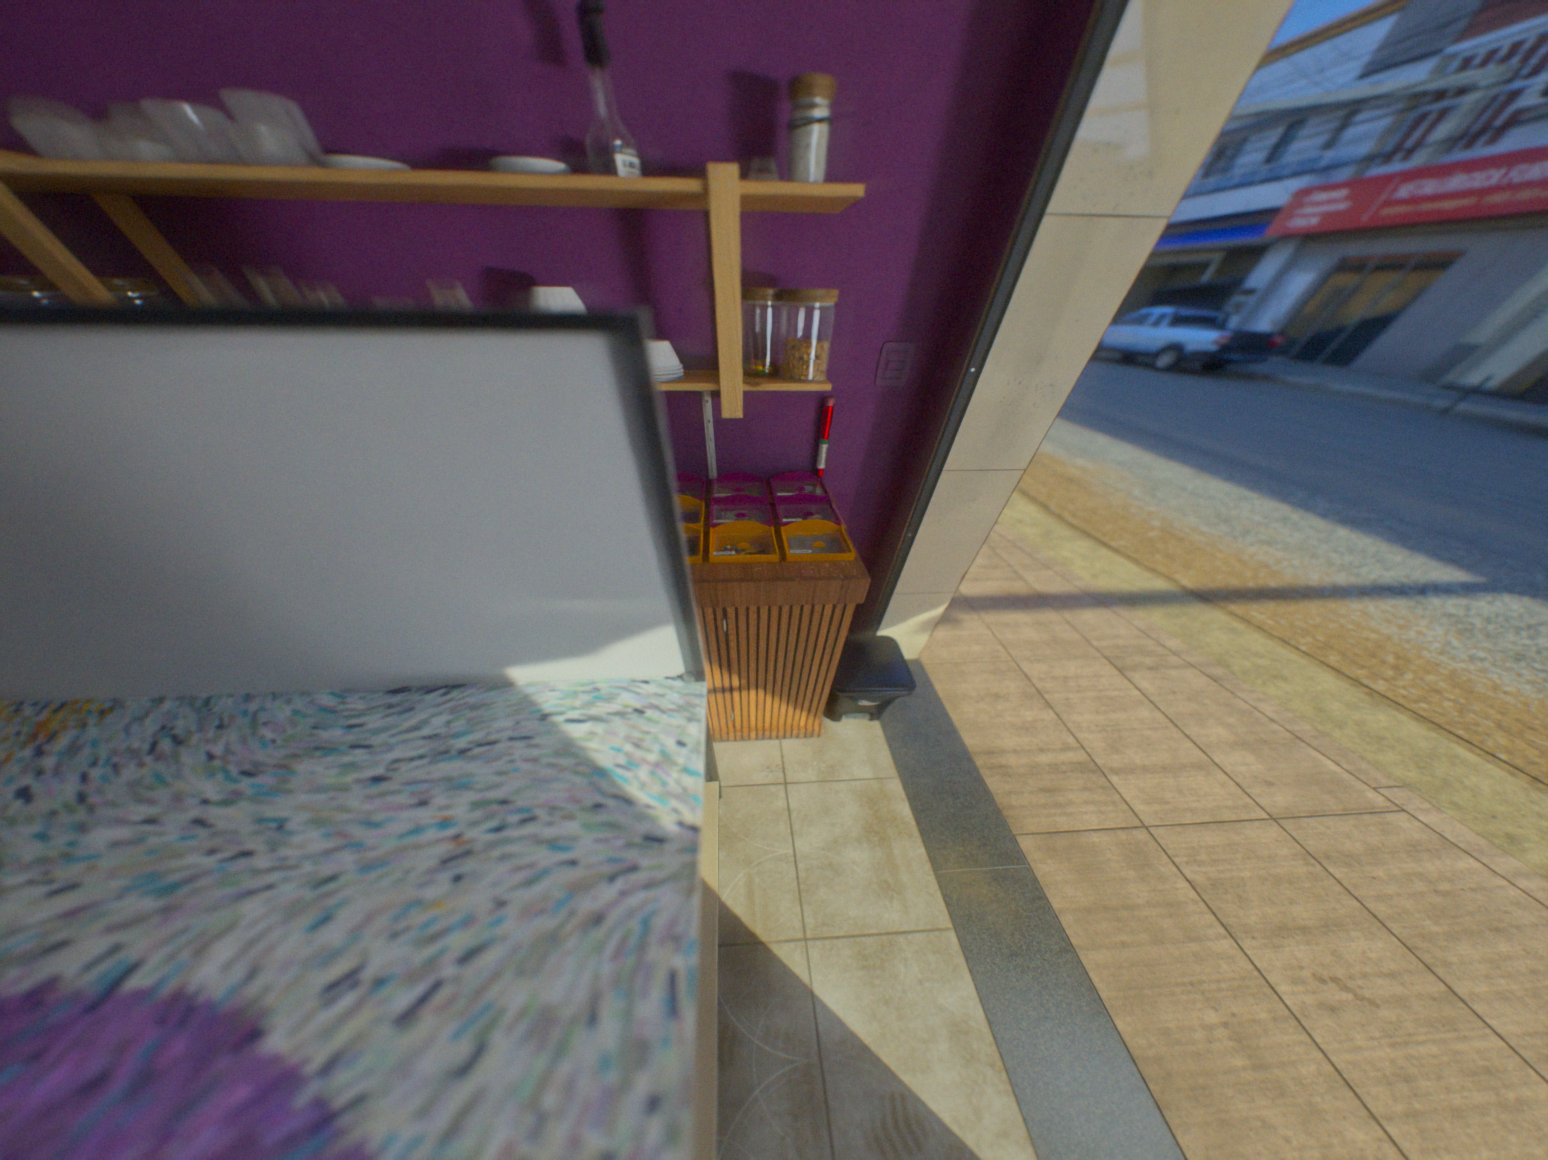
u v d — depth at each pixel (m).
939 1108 0.851
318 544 0.515
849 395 1.093
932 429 1.085
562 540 0.533
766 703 1.335
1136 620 2.139
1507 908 1.144
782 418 1.130
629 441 0.435
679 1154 0.363
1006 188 0.765
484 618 0.643
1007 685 1.772
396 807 0.601
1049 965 1.034
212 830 0.573
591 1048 0.413
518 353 0.367
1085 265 0.795
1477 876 1.206
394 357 0.363
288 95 0.671
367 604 0.603
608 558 0.561
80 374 0.359
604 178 0.639
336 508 0.477
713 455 1.199
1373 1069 0.901
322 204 0.767
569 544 0.538
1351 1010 0.976
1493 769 1.487
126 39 0.623
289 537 0.504
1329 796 1.395
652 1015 0.433
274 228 0.788
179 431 0.401
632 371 0.367
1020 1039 0.930
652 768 0.655
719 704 1.322
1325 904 1.146
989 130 0.744
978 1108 0.851
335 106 0.682
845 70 0.684
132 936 0.479
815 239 0.846
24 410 0.379
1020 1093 0.868
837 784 1.407
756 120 0.720
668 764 0.661
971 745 1.534
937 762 1.477
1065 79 0.627
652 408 0.393
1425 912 1.134
